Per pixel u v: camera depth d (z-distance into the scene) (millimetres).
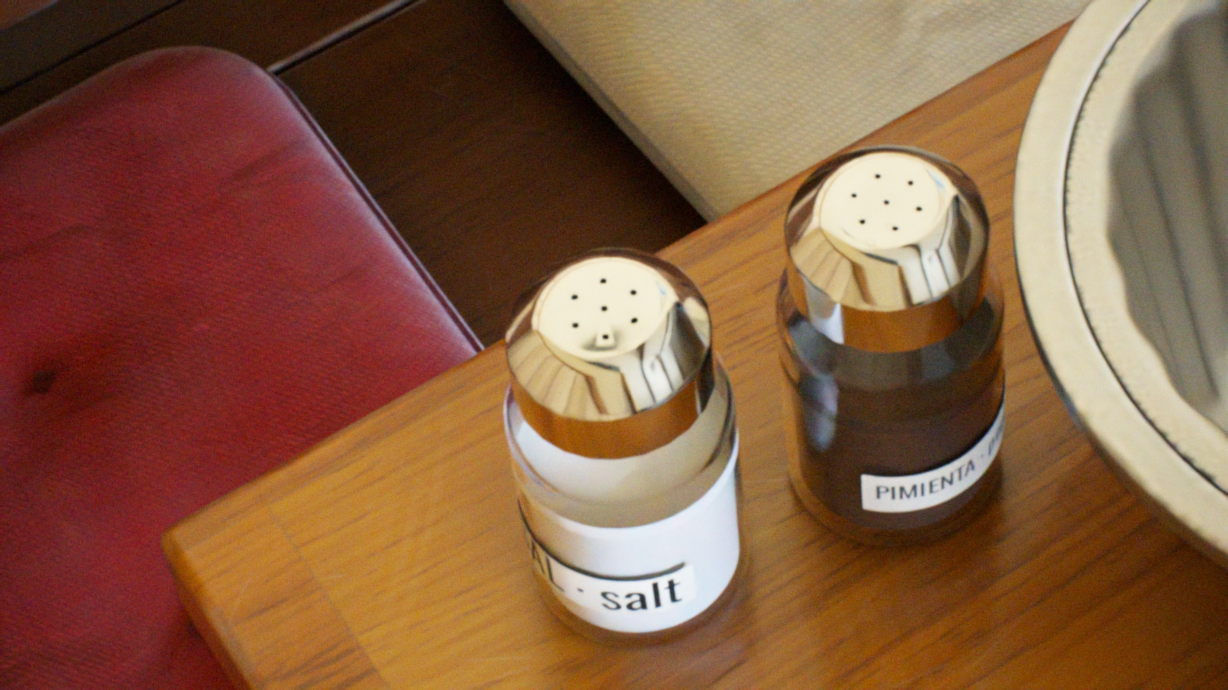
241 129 1068
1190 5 620
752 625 645
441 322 1027
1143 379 571
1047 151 602
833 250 593
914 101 1052
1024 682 632
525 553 660
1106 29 618
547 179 1100
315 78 1136
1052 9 1071
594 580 623
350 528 667
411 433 679
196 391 1012
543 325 587
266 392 1008
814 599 647
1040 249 590
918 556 651
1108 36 617
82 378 1027
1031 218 594
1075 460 661
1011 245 693
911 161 601
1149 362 573
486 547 662
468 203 1097
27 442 1009
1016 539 651
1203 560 644
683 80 1064
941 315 595
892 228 593
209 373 1015
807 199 602
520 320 593
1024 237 591
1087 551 648
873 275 590
